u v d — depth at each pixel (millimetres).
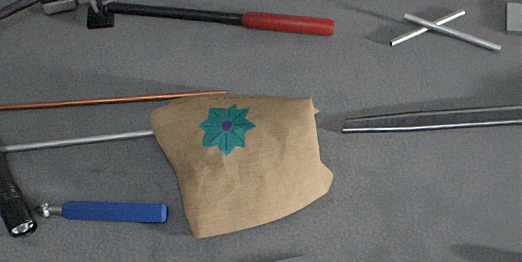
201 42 697
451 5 698
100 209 581
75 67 692
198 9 722
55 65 696
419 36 679
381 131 619
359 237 568
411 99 639
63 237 589
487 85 641
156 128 591
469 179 589
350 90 650
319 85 656
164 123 587
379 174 599
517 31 666
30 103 663
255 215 574
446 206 577
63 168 627
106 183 615
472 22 684
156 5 730
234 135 558
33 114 664
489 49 664
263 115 552
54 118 659
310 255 556
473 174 591
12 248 587
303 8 712
